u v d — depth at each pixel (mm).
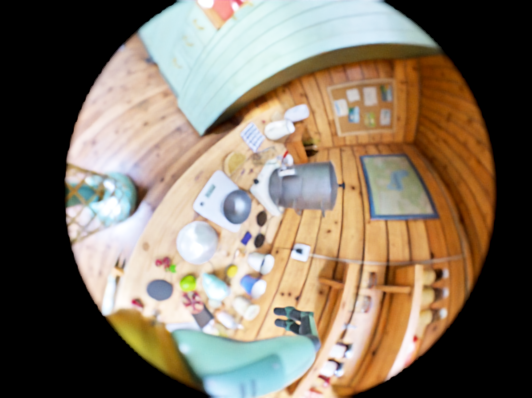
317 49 222
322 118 929
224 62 330
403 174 530
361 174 743
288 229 736
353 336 171
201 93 513
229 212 424
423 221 315
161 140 590
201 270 305
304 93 789
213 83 447
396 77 310
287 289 468
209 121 717
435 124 251
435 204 289
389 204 490
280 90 824
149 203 537
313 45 210
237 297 407
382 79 390
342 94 664
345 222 587
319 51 227
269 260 549
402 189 484
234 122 1268
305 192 443
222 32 166
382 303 224
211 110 630
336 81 598
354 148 978
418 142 530
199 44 201
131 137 343
